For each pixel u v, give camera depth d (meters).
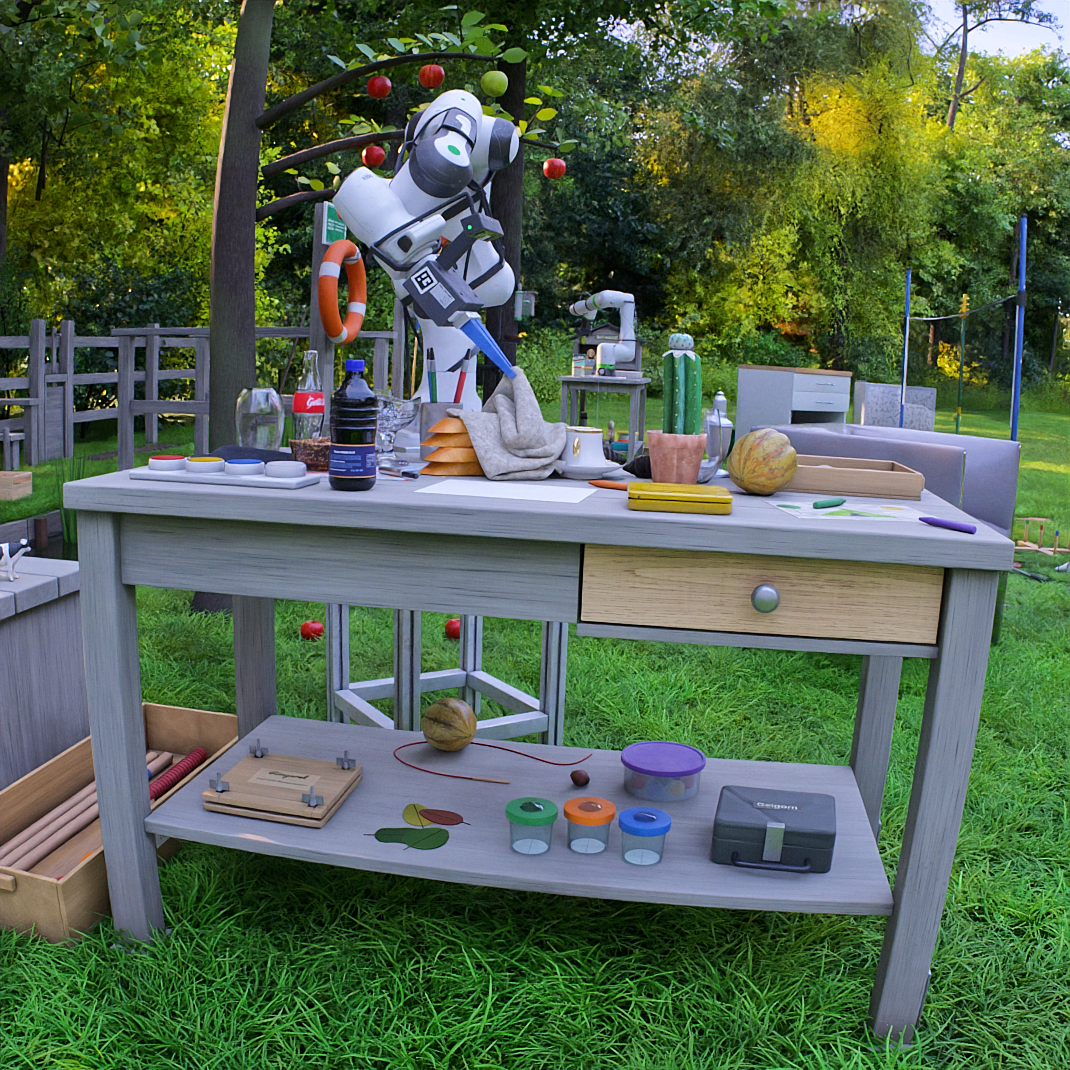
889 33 28.197
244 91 3.121
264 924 1.518
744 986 1.392
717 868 1.375
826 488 1.479
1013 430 3.907
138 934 1.418
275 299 12.051
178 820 1.422
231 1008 1.269
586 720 2.569
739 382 8.865
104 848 1.399
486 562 1.260
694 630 1.245
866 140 27.744
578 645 3.215
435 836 1.437
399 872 1.362
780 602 1.214
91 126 8.635
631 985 1.395
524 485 1.422
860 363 29.921
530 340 25.062
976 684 1.177
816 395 8.564
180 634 3.082
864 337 31.264
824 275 30.229
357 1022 1.258
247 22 3.078
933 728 1.194
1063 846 1.821
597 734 2.426
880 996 1.266
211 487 1.292
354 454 1.286
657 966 1.490
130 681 1.375
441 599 1.276
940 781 1.203
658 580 1.231
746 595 1.219
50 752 1.937
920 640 1.197
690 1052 1.220
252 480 1.304
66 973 1.321
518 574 1.257
